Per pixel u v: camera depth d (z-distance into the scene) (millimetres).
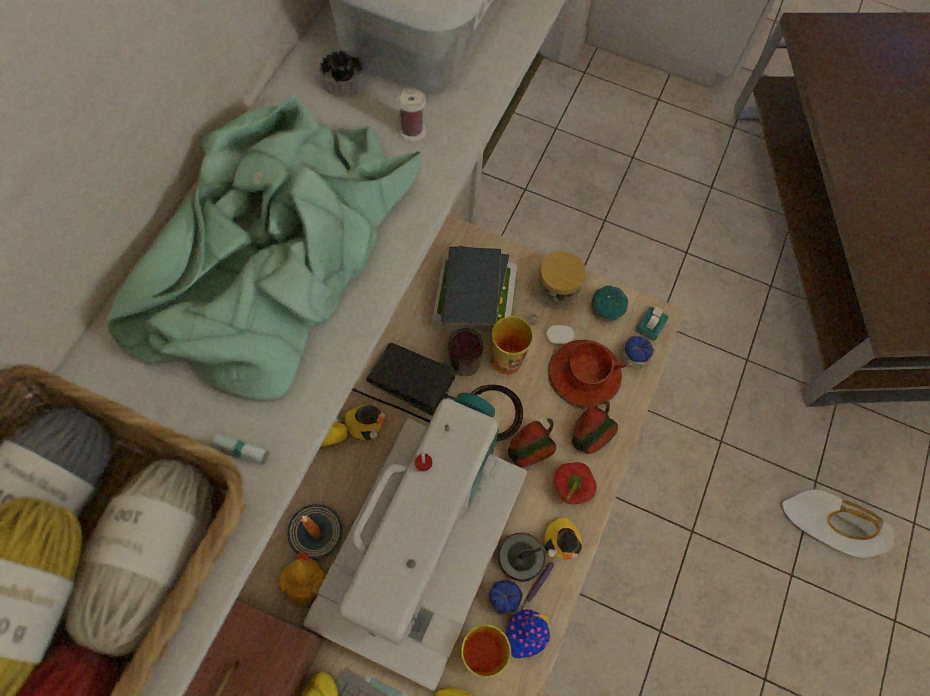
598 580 2105
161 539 565
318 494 1419
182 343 645
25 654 501
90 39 586
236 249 701
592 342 1500
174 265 698
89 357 713
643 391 1531
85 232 671
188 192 792
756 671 2027
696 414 2316
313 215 689
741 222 2608
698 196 2645
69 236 653
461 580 1292
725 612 2085
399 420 1485
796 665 2037
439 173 815
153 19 643
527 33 902
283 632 1197
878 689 2021
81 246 673
